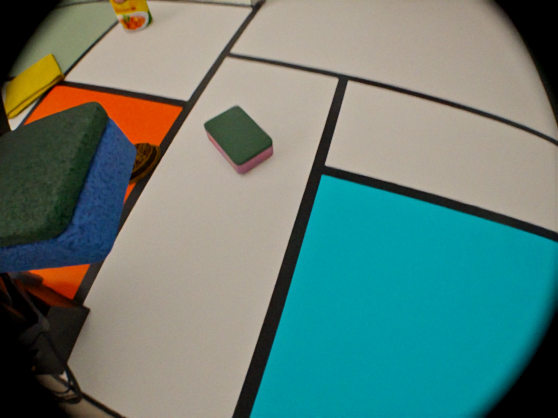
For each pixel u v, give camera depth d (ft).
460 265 1.036
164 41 1.724
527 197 1.167
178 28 1.791
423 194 1.181
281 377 0.881
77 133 0.305
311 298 0.997
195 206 1.171
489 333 0.915
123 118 1.412
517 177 1.217
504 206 1.148
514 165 1.249
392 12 1.866
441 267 1.036
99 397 0.838
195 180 1.229
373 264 1.049
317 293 1.004
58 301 0.876
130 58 1.655
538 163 1.256
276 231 1.115
